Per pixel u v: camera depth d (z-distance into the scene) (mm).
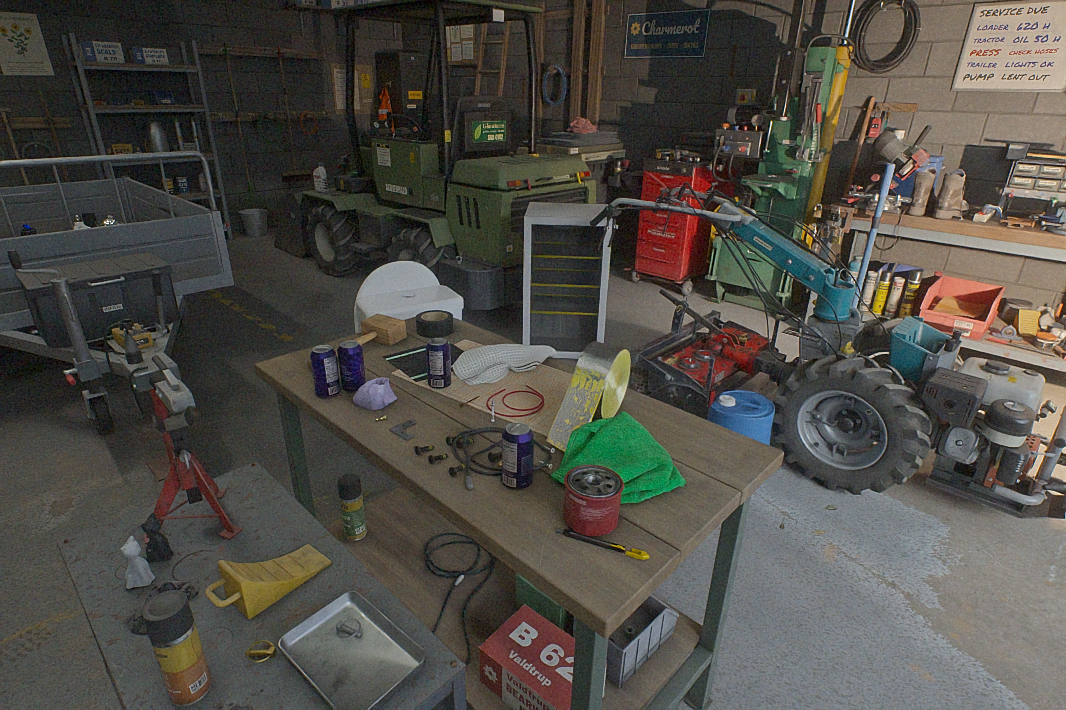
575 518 989
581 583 904
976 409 2024
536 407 1389
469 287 3711
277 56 6221
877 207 3281
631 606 885
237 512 1462
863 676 1652
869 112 3995
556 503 1078
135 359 2303
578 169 4092
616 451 1158
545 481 1138
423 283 2278
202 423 2824
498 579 1642
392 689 1011
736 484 1139
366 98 7092
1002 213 3498
